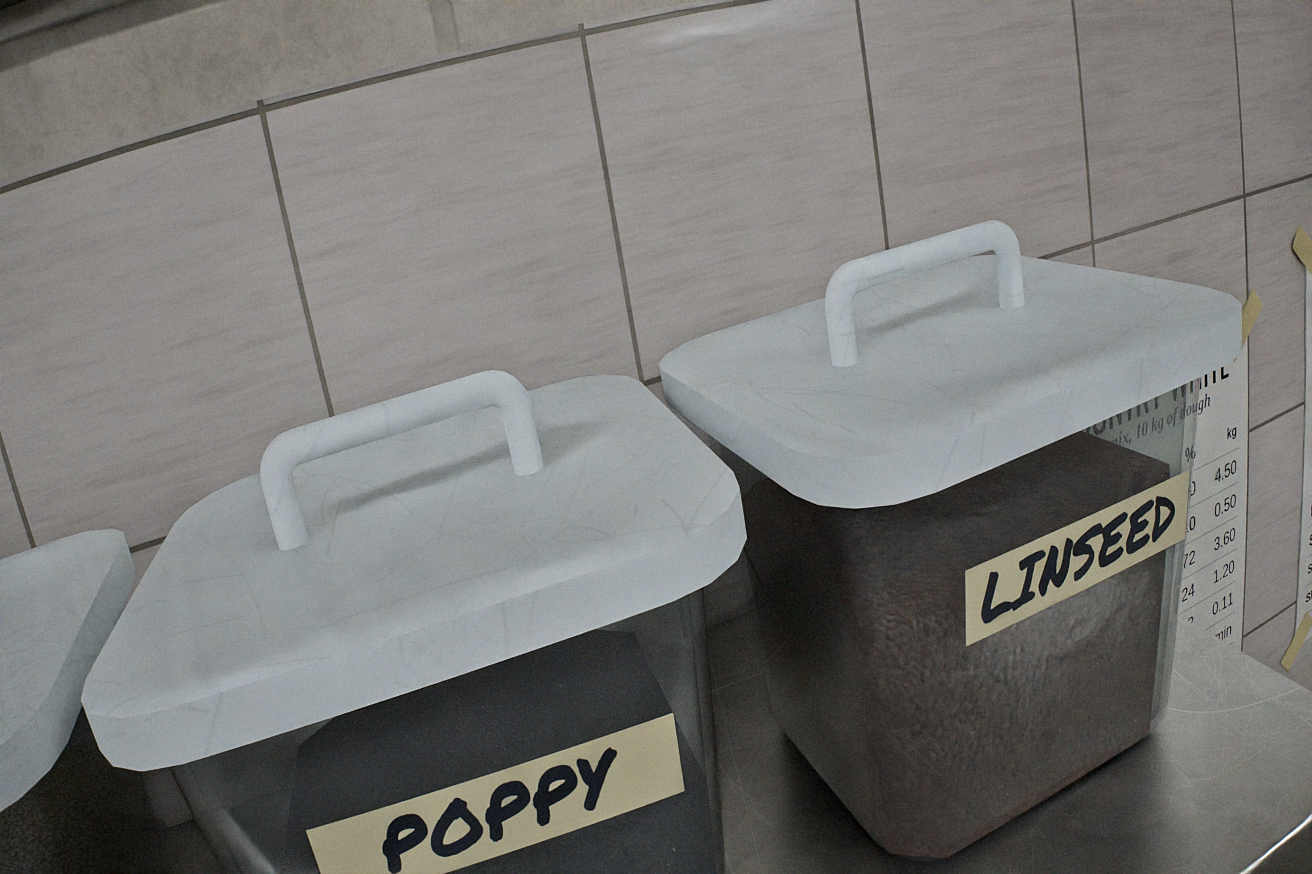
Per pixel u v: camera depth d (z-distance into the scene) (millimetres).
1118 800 328
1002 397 268
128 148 376
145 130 377
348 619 230
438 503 293
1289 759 319
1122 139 550
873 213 501
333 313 418
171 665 221
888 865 329
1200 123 570
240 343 407
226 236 397
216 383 406
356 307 421
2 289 367
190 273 394
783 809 369
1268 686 358
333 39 396
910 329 358
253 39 385
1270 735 333
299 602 245
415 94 413
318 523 299
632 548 230
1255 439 643
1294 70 595
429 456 339
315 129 401
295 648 216
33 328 374
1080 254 554
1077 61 528
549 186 441
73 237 374
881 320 379
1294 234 621
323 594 247
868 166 494
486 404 293
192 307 397
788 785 381
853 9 475
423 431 363
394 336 430
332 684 213
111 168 375
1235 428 630
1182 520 319
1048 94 525
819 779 381
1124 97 545
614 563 227
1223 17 563
